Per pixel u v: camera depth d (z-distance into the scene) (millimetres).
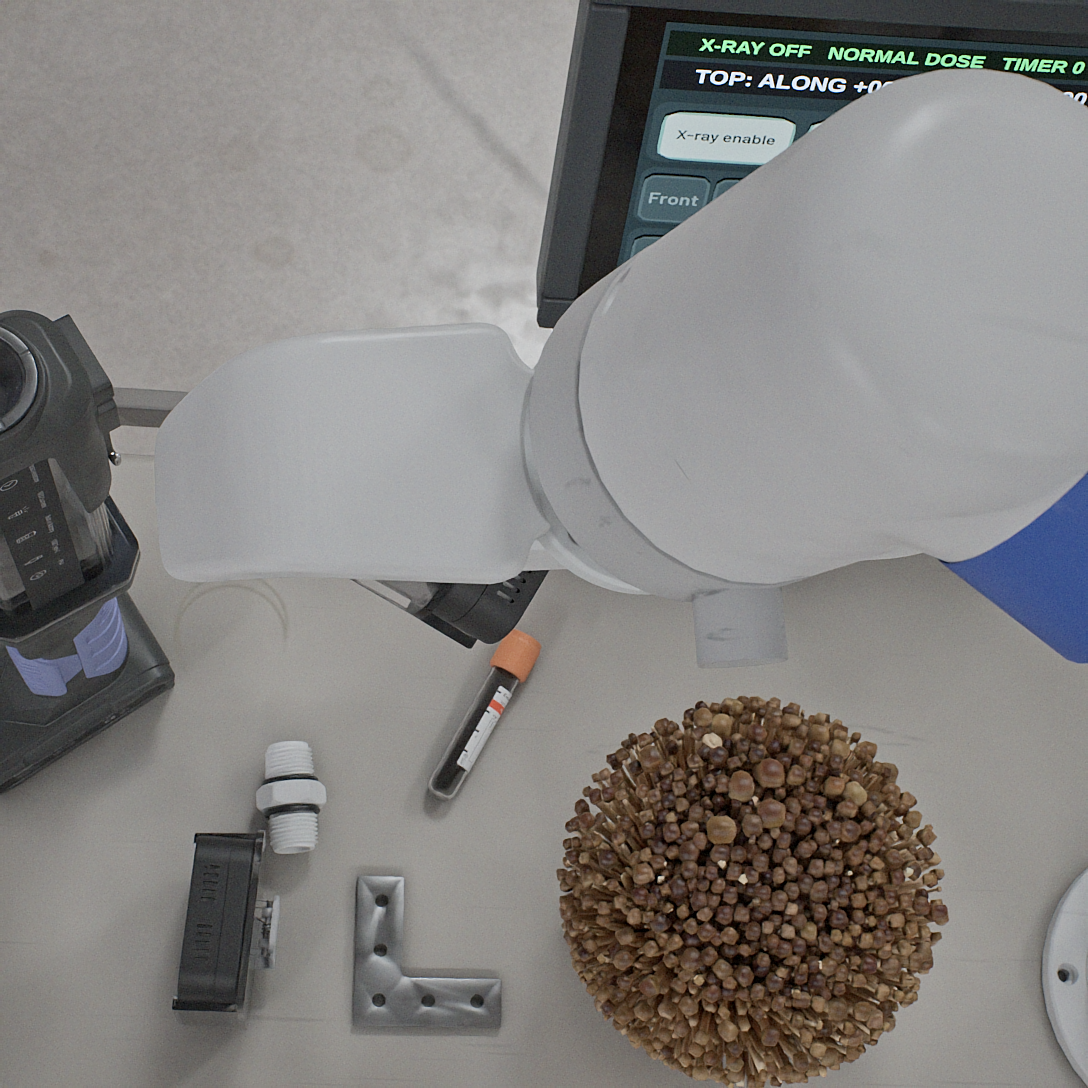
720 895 847
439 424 492
